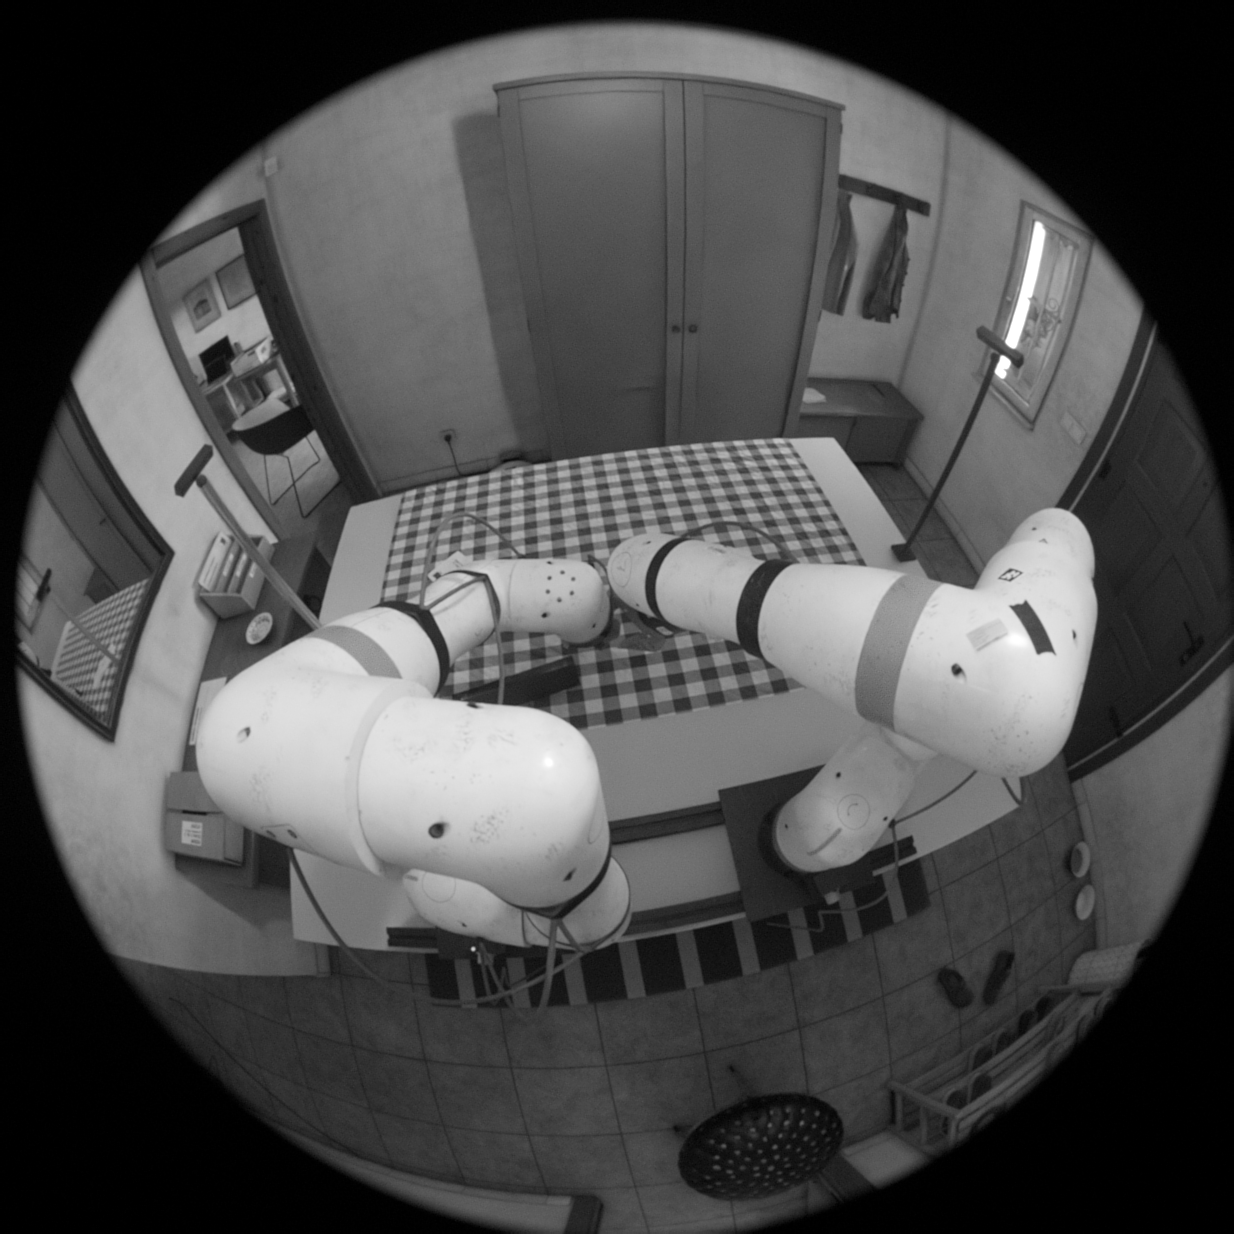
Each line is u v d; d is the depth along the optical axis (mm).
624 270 1372
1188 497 643
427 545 1238
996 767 233
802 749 893
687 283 1432
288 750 203
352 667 303
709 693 970
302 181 934
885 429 2363
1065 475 1377
